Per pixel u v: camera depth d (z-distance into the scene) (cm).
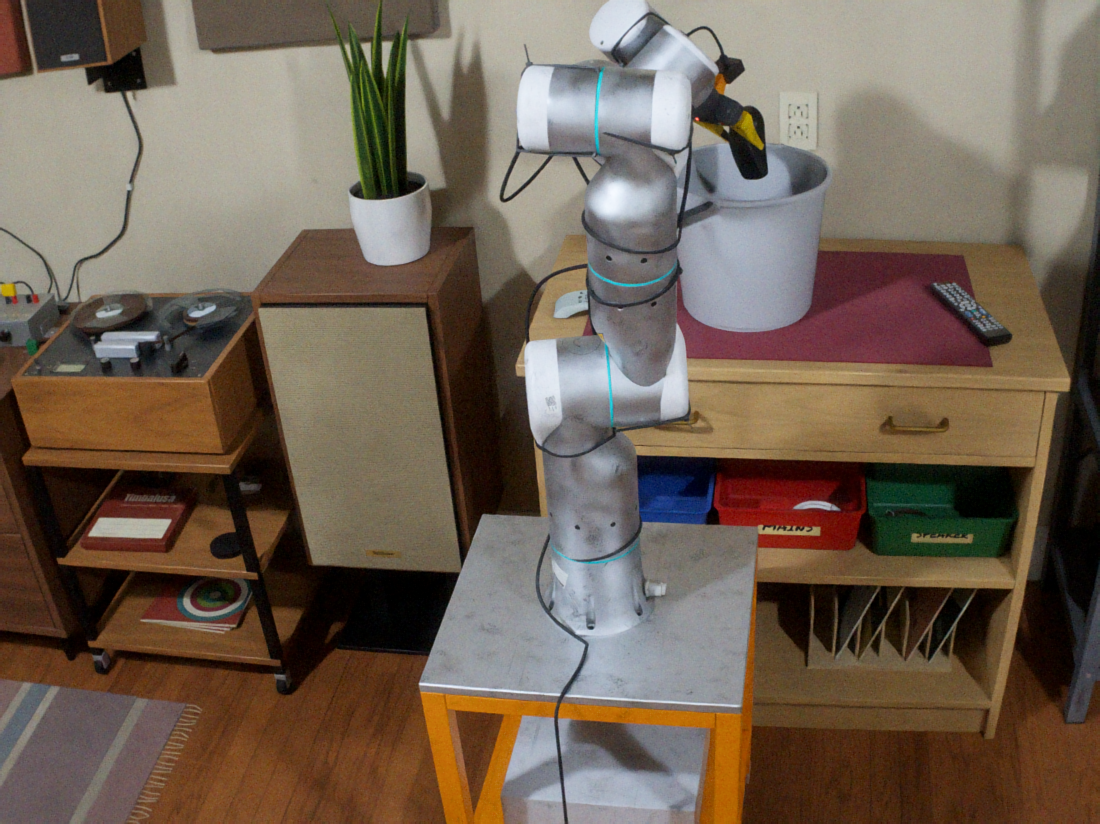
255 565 243.4
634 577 177.7
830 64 221.4
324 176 250.5
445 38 230.7
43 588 255.4
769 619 256.5
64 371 232.5
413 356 225.5
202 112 246.5
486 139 240.8
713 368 199.6
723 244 198.4
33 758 247.2
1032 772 226.7
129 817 233.7
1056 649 254.4
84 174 258.4
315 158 248.6
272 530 255.4
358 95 215.9
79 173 258.5
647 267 144.5
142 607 273.3
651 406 160.3
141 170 255.9
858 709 238.7
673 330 155.5
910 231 236.5
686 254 205.4
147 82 244.4
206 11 229.4
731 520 224.9
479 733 249.3
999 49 213.6
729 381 201.7
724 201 192.7
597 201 140.6
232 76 241.2
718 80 189.8
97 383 227.9
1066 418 252.3
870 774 231.5
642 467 240.3
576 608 177.9
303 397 234.3
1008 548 221.8
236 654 258.5
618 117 132.4
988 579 215.2
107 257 269.1
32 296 255.6
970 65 216.4
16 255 272.6
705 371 199.9
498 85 234.4
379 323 222.9
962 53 215.4
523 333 263.2
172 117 248.1
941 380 193.6
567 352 160.3
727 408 204.4
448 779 182.8
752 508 222.5
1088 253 231.8
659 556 192.5
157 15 235.9
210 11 229.3
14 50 239.2
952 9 211.3
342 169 249.0
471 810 190.0
